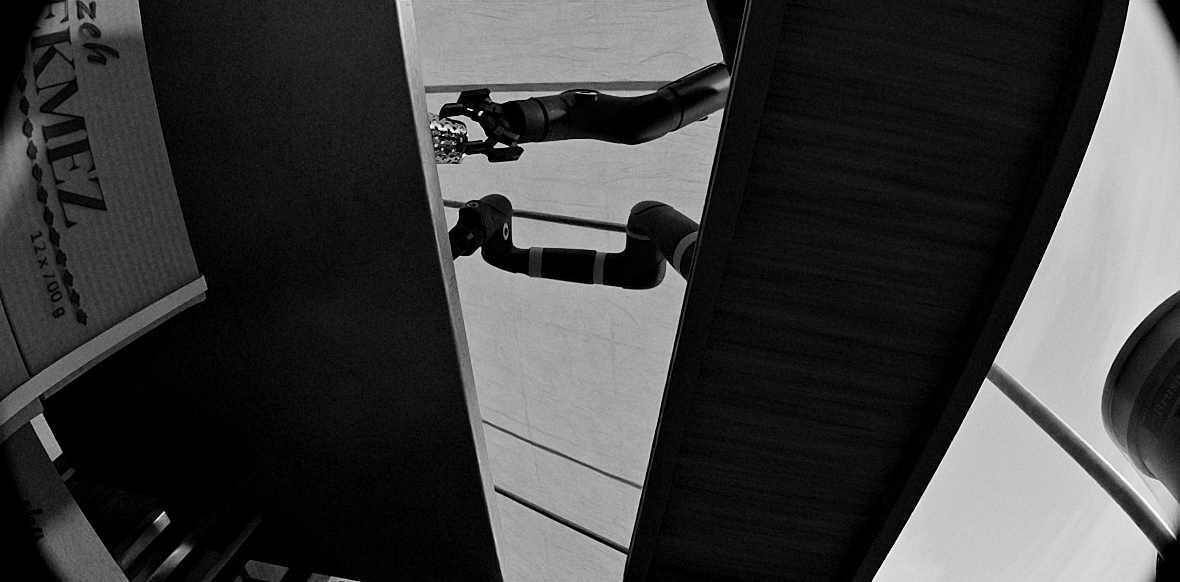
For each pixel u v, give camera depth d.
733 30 0.770
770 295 0.634
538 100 0.952
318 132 0.612
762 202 0.590
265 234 0.682
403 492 0.847
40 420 2.747
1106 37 0.436
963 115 0.520
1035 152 0.522
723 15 0.768
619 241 2.363
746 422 0.715
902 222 0.576
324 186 0.640
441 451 0.795
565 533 3.451
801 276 0.619
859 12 0.498
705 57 1.833
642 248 1.318
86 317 0.305
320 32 0.563
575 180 2.361
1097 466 0.867
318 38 0.566
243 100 0.608
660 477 0.733
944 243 0.578
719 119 1.905
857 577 0.764
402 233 0.651
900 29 0.498
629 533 3.114
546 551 3.619
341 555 0.952
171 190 0.367
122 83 0.315
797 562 0.812
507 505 3.703
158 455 0.928
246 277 0.716
